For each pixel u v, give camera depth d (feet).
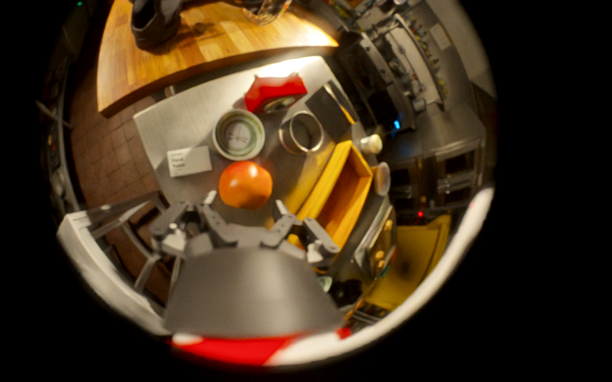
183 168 0.683
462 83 1.705
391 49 4.294
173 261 2.278
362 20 4.593
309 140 1.152
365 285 1.004
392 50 4.278
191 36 0.937
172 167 0.659
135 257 1.771
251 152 0.885
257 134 0.941
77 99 1.805
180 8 0.651
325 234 0.331
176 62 0.841
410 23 2.422
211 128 0.873
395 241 1.298
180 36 0.897
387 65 3.626
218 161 0.840
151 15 0.699
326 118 1.282
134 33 0.579
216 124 0.815
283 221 0.369
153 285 1.585
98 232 0.850
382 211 1.415
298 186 1.006
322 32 1.833
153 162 0.674
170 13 0.568
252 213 0.830
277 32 1.355
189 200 0.707
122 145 2.585
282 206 0.515
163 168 0.693
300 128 1.146
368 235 1.123
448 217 1.029
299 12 1.746
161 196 2.770
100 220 0.535
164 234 0.214
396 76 3.901
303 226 0.406
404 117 3.793
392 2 2.825
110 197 2.041
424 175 2.756
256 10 1.006
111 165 2.296
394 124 4.318
